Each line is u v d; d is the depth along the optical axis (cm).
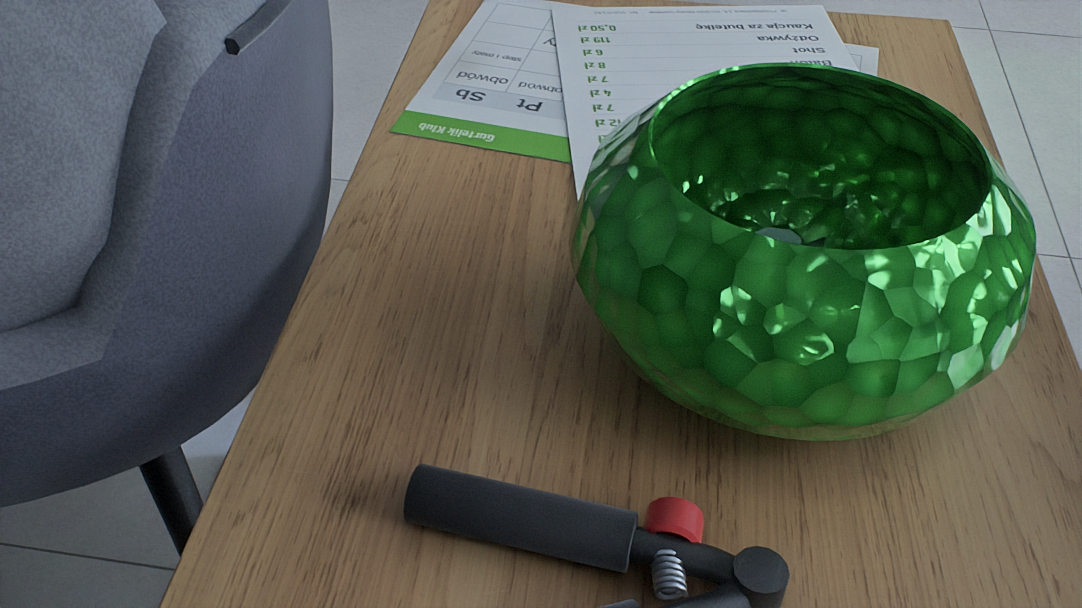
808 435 43.6
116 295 49.1
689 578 42.5
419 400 49.6
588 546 41.4
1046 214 134.0
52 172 43.8
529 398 49.8
